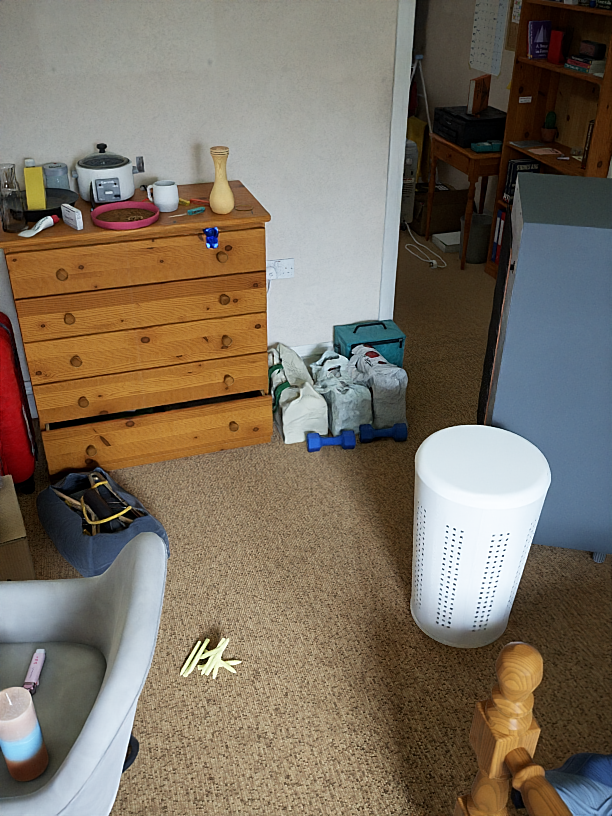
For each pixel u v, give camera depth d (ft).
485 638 7.359
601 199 7.213
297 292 11.018
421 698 6.903
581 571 8.287
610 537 8.155
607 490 7.861
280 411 10.332
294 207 10.351
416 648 7.384
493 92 16.149
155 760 6.361
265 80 9.405
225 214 8.643
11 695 4.360
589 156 11.844
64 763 3.969
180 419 9.432
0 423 8.615
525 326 7.118
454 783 6.214
